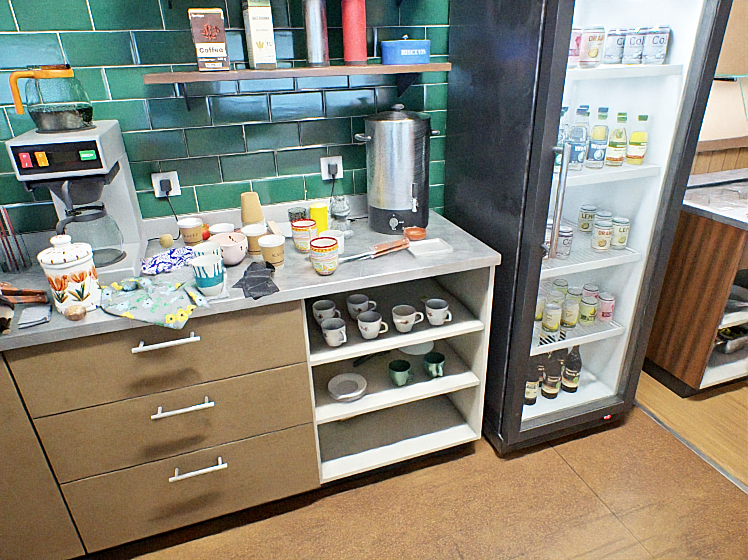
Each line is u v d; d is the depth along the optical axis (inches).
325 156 72.97
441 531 65.57
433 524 66.57
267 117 68.14
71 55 58.27
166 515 61.15
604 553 62.08
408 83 68.13
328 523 67.17
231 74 56.13
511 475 73.82
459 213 76.21
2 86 57.35
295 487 66.29
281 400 59.84
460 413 79.75
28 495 53.96
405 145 63.37
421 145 64.45
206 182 68.96
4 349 46.57
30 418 50.95
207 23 56.07
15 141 46.59
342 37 67.17
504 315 68.22
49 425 51.53
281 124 69.11
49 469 53.53
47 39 56.96
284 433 62.01
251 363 56.42
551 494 70.49
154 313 49.54
